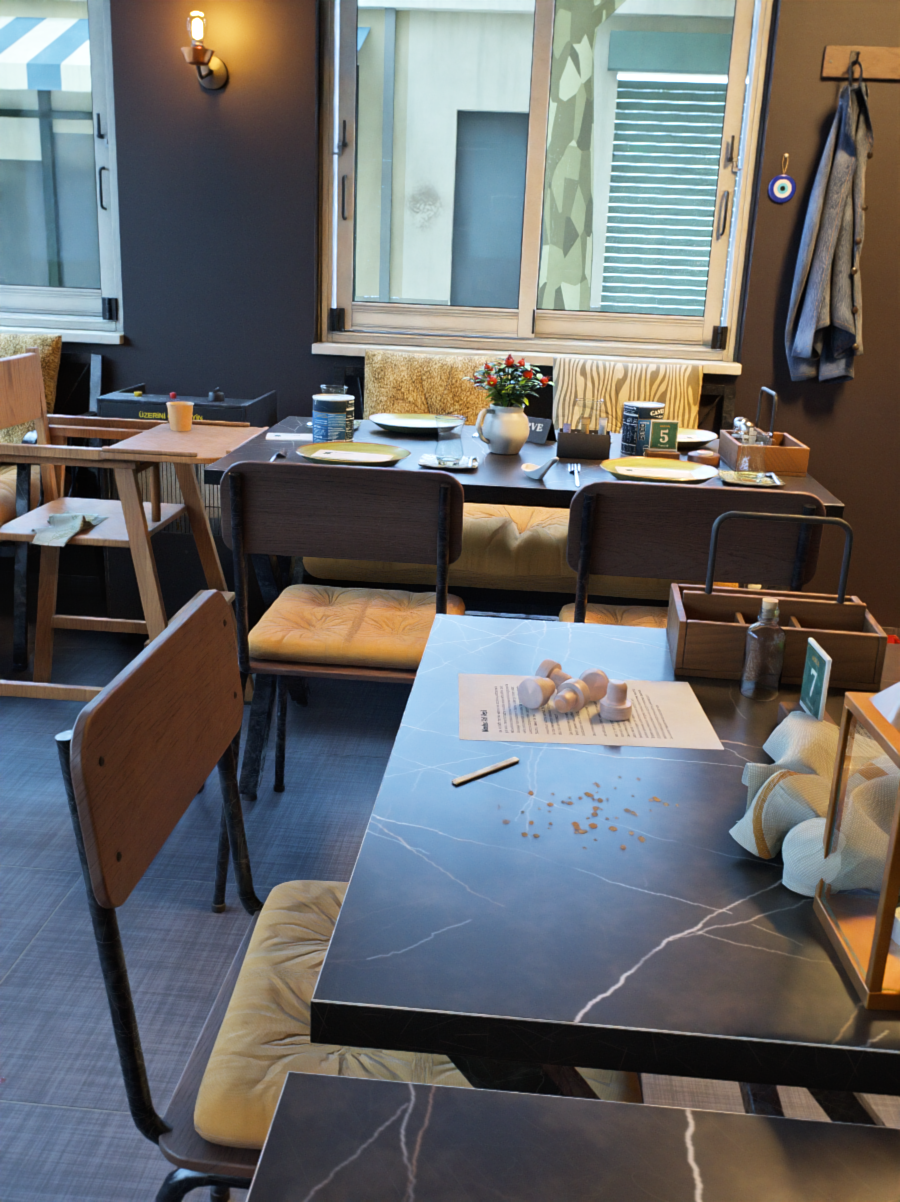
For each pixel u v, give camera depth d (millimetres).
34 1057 1690
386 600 2281
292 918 1186
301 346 3555
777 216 3331
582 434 2455
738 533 1827
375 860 819
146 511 2710
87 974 1884
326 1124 572
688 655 1202
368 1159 551
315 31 3295
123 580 3316
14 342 3468
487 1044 664
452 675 1182
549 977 695
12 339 3474
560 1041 659
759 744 1045
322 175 3458
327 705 3026
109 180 3564
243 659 1980
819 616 1244
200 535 2828
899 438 3483
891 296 3368
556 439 2680
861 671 1185
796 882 797
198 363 3597
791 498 1796
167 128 3403
